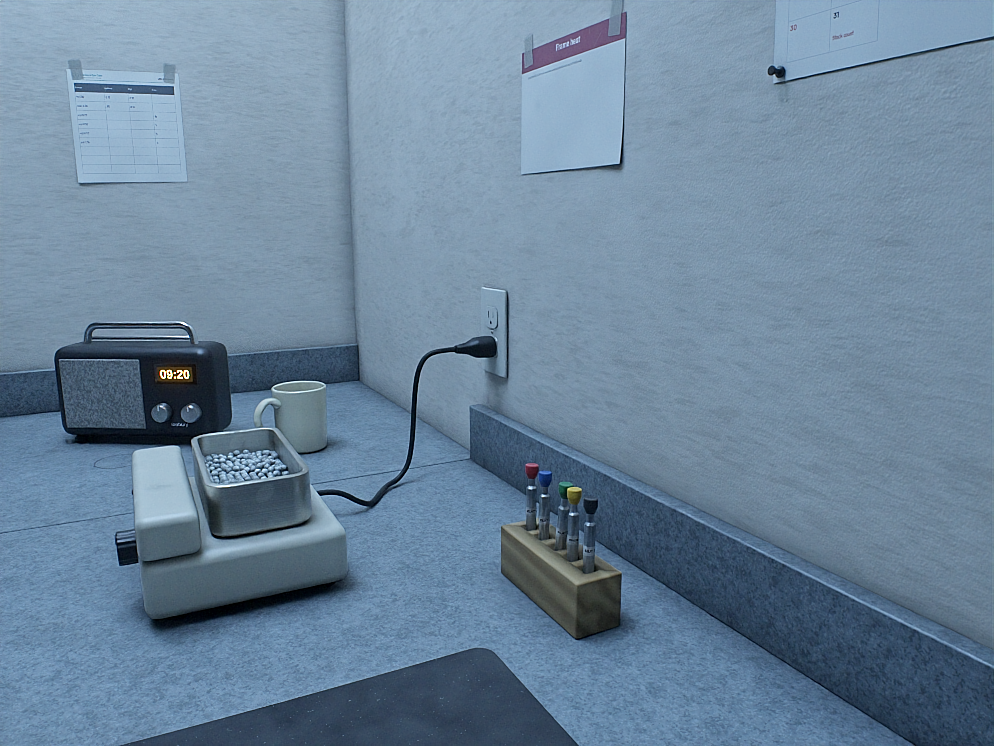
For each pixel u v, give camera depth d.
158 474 0.674
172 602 0.586
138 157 1.316
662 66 0.628
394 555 0.729
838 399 0.501
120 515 0.829
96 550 0.737
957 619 0.435
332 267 1.520
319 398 1.057
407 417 1.263
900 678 0.452
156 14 1.288
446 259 1.092
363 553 0.734
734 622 0.585
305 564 0.634
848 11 0.461
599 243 0.739
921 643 0.437
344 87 1.467
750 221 0.557
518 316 0.907
